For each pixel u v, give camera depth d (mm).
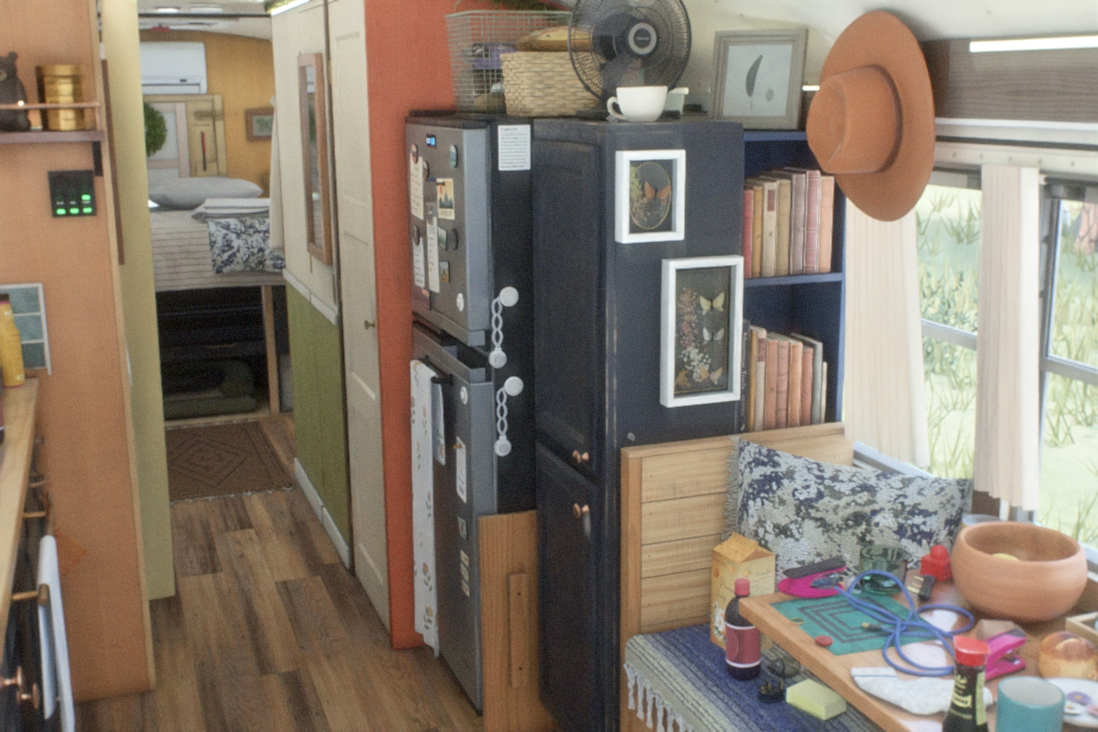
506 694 3088
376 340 3499
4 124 2878
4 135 2824
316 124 3927
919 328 2405
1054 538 2095
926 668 1872
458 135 2817
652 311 2504
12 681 1800
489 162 2839
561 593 2841
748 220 2551
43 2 2947
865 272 2524
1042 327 2185
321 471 4577
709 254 2522
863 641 1973
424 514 3206
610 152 2401
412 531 3562
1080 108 1949
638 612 2587
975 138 2232
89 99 3026
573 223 2566
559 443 2740
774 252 2595
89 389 3169
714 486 2590
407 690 3376
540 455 2870
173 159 7111
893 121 2275
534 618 3071
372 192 3341
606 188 2415
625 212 2399
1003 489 2200
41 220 3046
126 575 3301
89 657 3313
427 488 3169
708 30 2991
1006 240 2102
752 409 2648
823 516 2445
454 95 3224
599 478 2584
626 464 2517
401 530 3549
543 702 3011
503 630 3047
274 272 6030
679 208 2438
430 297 3181
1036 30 2031
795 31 2560
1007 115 2106
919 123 2239
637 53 2595
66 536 3101
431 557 3203
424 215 3172
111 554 3276
